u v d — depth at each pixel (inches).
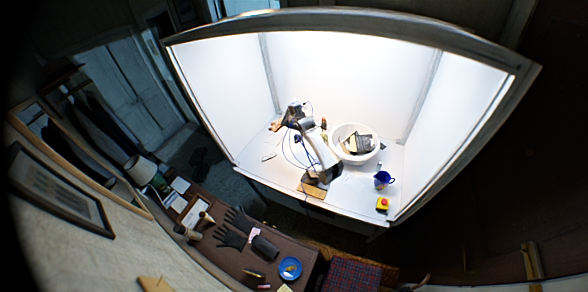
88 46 32.13
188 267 15.45
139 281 6.36
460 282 20.41
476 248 20.78
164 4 40.50
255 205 67.45
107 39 40.25
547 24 11.86
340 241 58.15
